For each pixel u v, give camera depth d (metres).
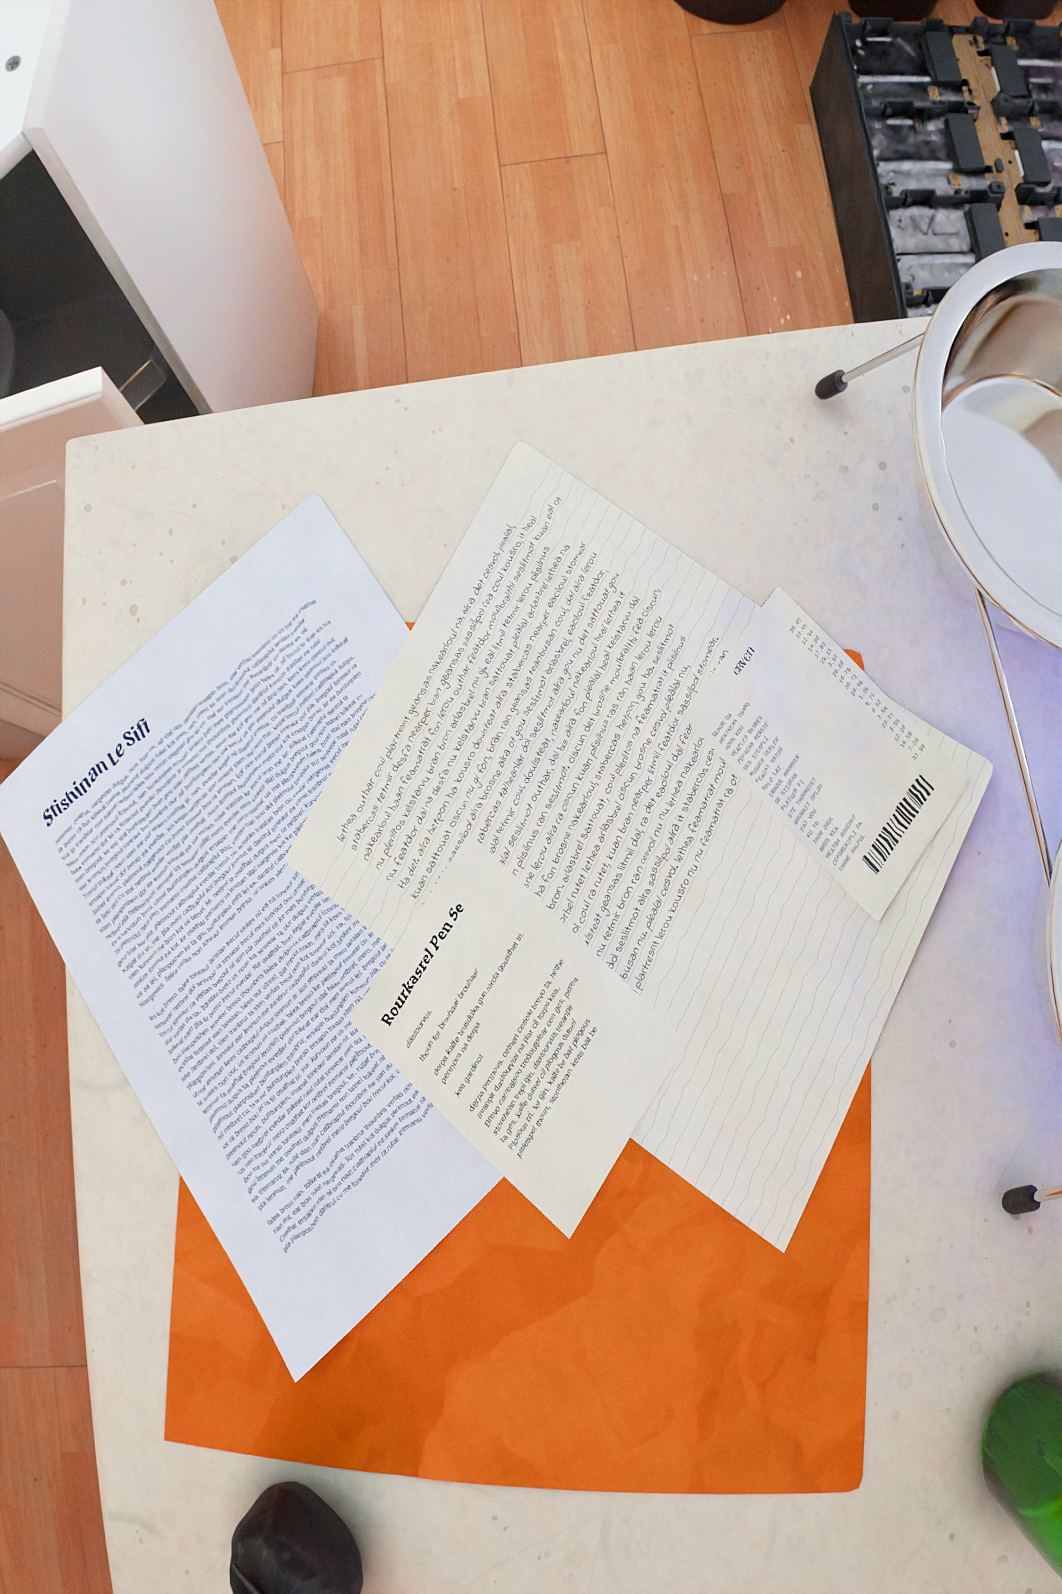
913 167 1.392
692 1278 0.376
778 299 1.496
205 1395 0.366
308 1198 0.383
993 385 0.430
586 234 1.522
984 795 0.418
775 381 0.462
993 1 1.595
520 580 0.440
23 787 0.422
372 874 0.410
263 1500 0.336
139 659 0.433
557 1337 0.371
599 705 0.426
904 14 1.605
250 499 0.450
